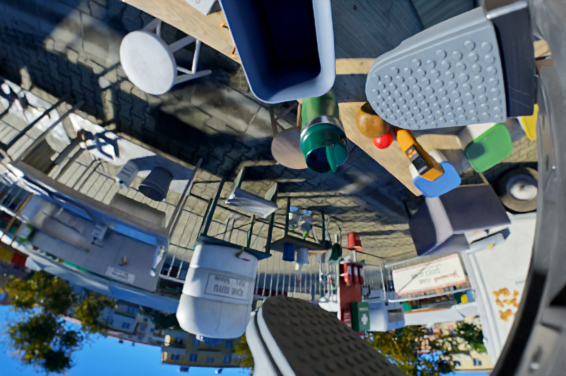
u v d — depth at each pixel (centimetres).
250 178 192.0
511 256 128.3
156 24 61.8
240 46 21.2
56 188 77.5
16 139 64.8
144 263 135.7
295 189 203.1
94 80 99.9
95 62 89.3
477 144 37.6
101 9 64.0
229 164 176.0
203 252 149.5
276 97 27.5
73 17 61.9
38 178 70.4
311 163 26.9
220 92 116.6
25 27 52.6
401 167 56.9
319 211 240.6
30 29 55.4
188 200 242.2
